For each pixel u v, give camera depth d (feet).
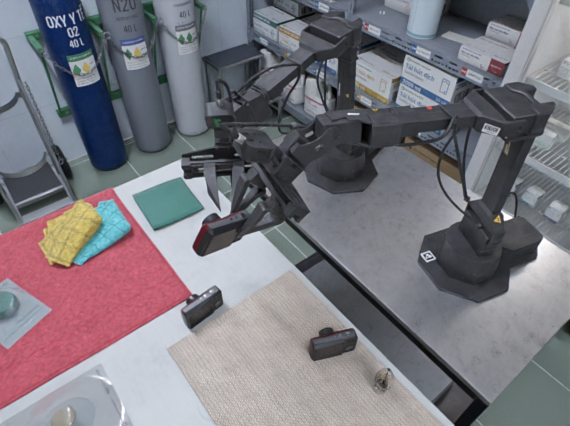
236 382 2.732
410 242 3.467
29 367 2.774
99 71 7.484
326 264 5.808
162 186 3.962
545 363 5.956
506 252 3.228
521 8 6.388
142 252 3.459
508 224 3.377
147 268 3.348
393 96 7.376
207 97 10.234
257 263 3.416
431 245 3.409
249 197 2.324
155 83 8.246
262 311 3.098
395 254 3.378
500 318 2.986
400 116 2.132
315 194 3.849
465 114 2.191
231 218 2.193
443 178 4.027
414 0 6.171
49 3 6.349
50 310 3.069
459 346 2.835
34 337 2.923
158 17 7.787
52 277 3.275
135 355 2.860
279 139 4.421
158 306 3.112
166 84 9.343
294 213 2.037
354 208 3.731
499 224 2.830
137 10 7.215
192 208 3.786
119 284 3.240
